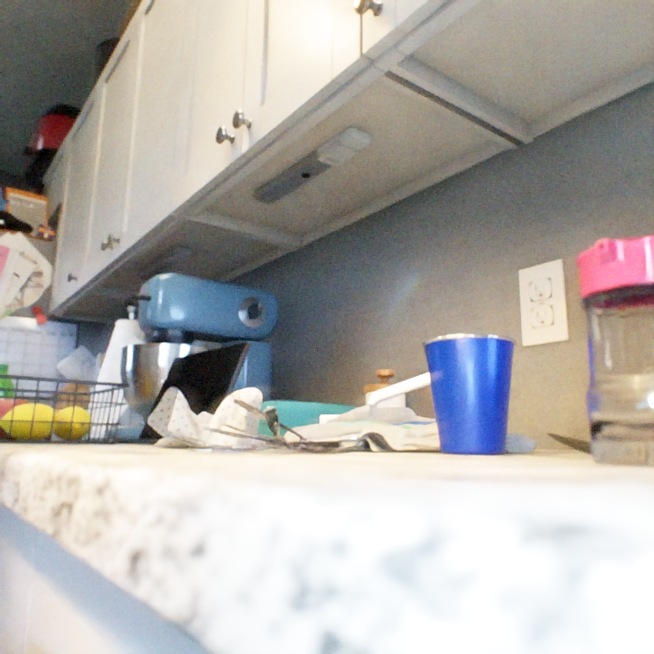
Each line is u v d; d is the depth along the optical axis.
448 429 0.496
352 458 0.351
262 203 1.147
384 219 1.107
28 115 3.060
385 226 1.102
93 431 1.267
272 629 0.110
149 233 1.267
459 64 0.717
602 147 0.758
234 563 0.125
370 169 0.997
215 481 0.148
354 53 0.685
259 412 0.446
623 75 0.734
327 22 0.762
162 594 0.155
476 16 0.636
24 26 2.397
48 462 0.300
